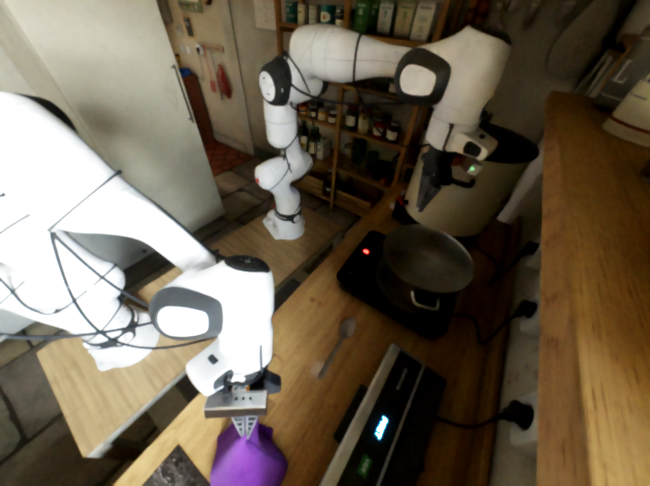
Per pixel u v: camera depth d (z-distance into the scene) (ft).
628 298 0.393
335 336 2.274
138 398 2.158
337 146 6.662
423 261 2.741
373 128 5.953
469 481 1.578
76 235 4.764
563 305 0.393
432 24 4.265
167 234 1.396
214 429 1.732
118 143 4.592
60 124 1.055
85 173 1.023
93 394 2.157
